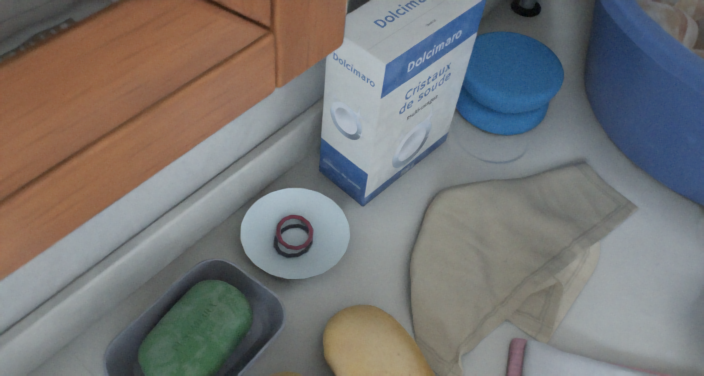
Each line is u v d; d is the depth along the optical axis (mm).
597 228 586
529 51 648
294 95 567
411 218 586
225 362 489
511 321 527
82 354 494
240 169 548
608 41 600
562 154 642
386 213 588
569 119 673
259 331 506
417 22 490
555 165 633
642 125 594
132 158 198
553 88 617
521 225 573
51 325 467
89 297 483
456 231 555
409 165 612
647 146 603
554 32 759
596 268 563
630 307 541
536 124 650
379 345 454
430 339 512
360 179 567
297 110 585
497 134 655
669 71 505
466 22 513
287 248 548
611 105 627
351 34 477
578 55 736
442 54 516
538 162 634
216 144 518
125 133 190
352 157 557
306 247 553
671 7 626
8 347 445
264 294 510
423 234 559
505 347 514
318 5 227
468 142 646
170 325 472
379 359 449
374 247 565
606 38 603
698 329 532
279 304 502
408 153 591
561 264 553
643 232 589
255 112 535
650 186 622
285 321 493
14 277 428
